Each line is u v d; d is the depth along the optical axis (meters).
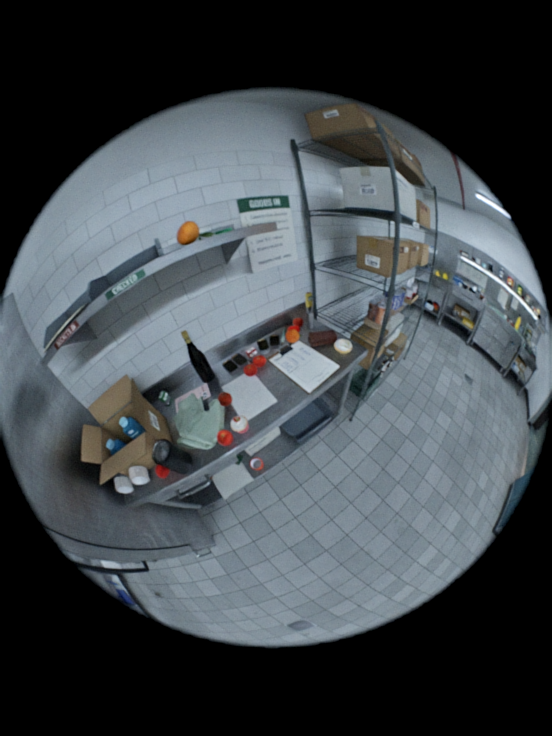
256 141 0.303
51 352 0.189
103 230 0.278
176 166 0.269
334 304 1.260
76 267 0.274
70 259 0.230
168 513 0.686
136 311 0.572
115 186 0.171
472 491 0.522
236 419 0.611
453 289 1.576
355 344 0.889
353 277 1.261
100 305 0.264
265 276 0.853
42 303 0.193
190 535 0.672
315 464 1.292
